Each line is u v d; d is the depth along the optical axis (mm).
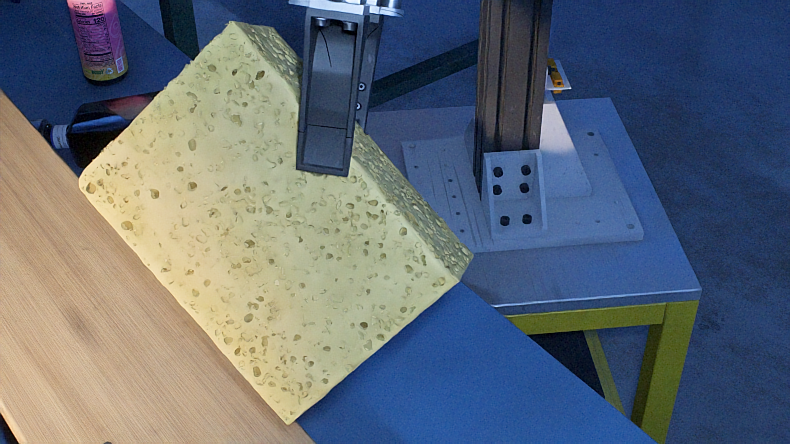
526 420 836
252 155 522
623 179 1202
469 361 887
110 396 670
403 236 515
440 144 1242
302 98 486
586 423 833
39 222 808
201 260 536
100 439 643
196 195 531
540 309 1053
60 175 855
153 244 540
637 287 1061
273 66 515
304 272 529
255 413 658
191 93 523
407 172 1200
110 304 736
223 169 526
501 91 1075
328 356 533
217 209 530
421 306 520
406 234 515
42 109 1196
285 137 517
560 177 1143
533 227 1112
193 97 523
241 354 541
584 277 1074
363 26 460
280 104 515
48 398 669
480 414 841
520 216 1126
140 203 537
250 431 647
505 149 1111
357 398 856
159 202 535
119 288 749
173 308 732
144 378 682
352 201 516
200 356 697
